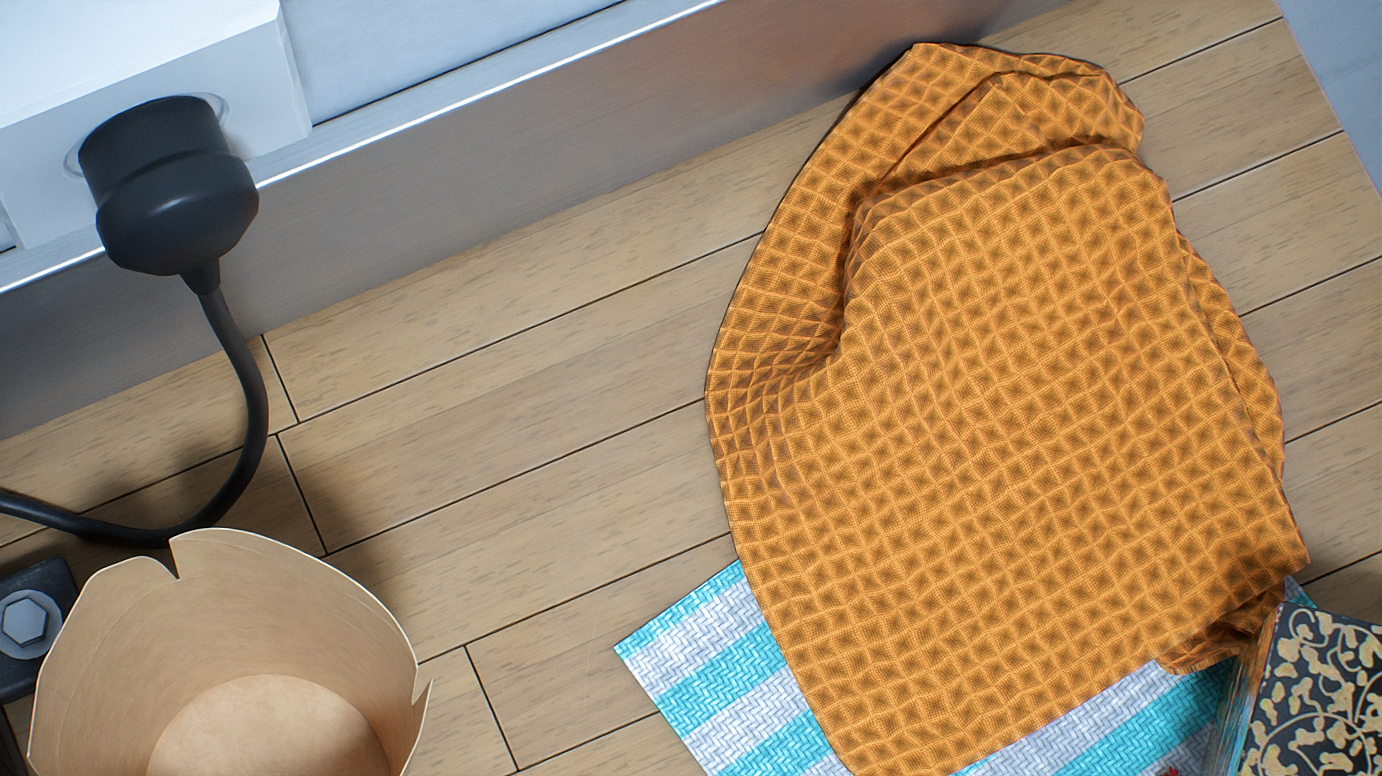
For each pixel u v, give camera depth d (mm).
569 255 1169
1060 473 1135
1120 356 1136
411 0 1009
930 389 1134
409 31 1027
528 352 1160
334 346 1161
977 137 1160
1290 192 1174
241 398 1156
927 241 1130
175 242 906
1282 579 1116
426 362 1159
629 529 1142
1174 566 1124
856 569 1131
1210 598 1120
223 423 1154
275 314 1149
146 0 891
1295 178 1175
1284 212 1172
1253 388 1138
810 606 1128
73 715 1043
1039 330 1143
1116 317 1137
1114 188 1133
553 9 1056
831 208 1171
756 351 1153
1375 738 1020
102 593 1025
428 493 1146
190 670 1103
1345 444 1149
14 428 1145
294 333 1162
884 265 1126
